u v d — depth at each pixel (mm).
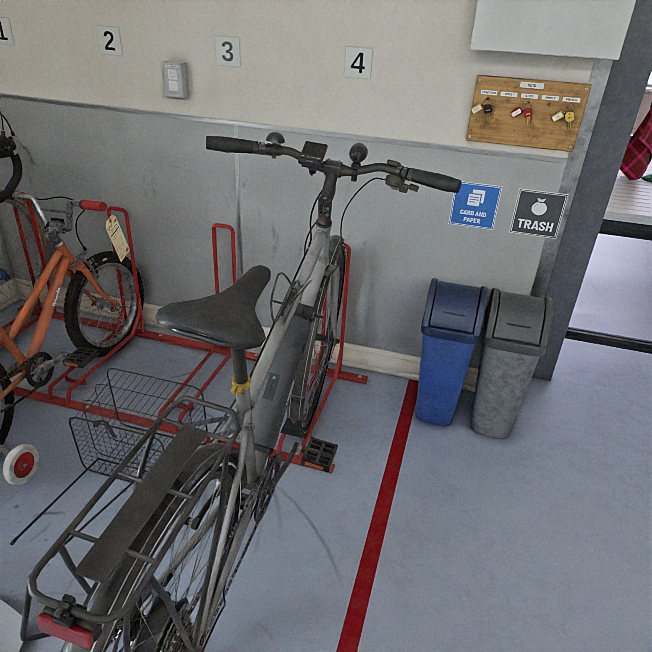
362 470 1926
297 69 1927
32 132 2346
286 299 1356
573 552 1684
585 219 2066
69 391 2137
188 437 921
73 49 2119
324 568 1595
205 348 2497
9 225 2632
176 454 887
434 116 1877
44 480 1823
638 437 2144
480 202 1972
